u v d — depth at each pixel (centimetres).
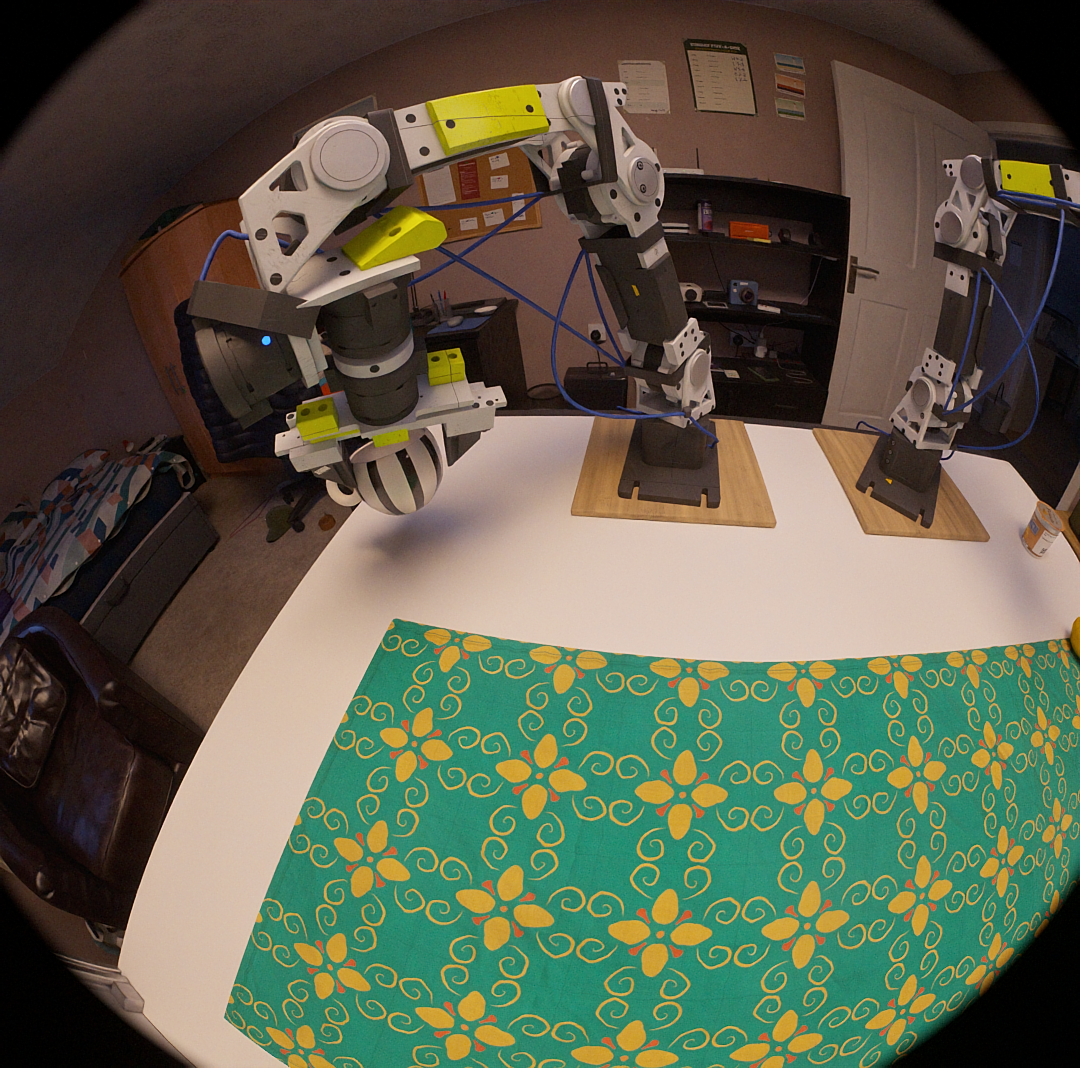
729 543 42.6
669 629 35.7
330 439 30.0
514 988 13.9
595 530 47.2
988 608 26.8
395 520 53.6
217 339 15.6
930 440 37.1
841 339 138.9
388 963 15.1
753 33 66.7
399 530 51.8
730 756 25.6
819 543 40.2
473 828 24.1
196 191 147.3
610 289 36.7
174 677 119.1
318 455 29.8
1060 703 13.7
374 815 24.9
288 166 12.0
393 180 16.1
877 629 30.4
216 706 109.9
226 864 19.3
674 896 18.2
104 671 57.2
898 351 132.5
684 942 15.3
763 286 156.2
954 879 9.8
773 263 147.0
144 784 54.6
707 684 30.8
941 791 16.5
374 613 41.5
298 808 24.9
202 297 14.3
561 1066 8.1
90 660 57.1
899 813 17.1
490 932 17.6
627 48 90.2
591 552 44.6
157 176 112.4
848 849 16.8
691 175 106.6
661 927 16.6
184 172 132.5
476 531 49.7
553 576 42.7
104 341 169.7
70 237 88.0
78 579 96.9
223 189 149.4
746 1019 8.7
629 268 32.6
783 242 124.5
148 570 137.5
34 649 56.0
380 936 16.8
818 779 22.0
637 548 44.1
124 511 119.4
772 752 24.9
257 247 13.5
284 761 28.3
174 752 70.7
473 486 57.1
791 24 54.5
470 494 55.8
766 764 24.3
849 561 37.4
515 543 47.2
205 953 11.1
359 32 74.8
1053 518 24.7
